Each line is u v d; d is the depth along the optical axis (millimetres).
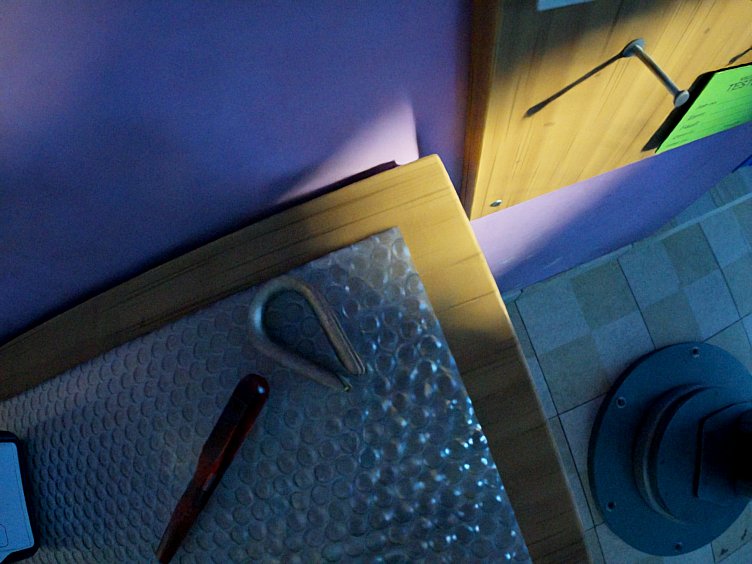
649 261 919
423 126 194
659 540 700
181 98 126
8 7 65
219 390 182
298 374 178
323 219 196
